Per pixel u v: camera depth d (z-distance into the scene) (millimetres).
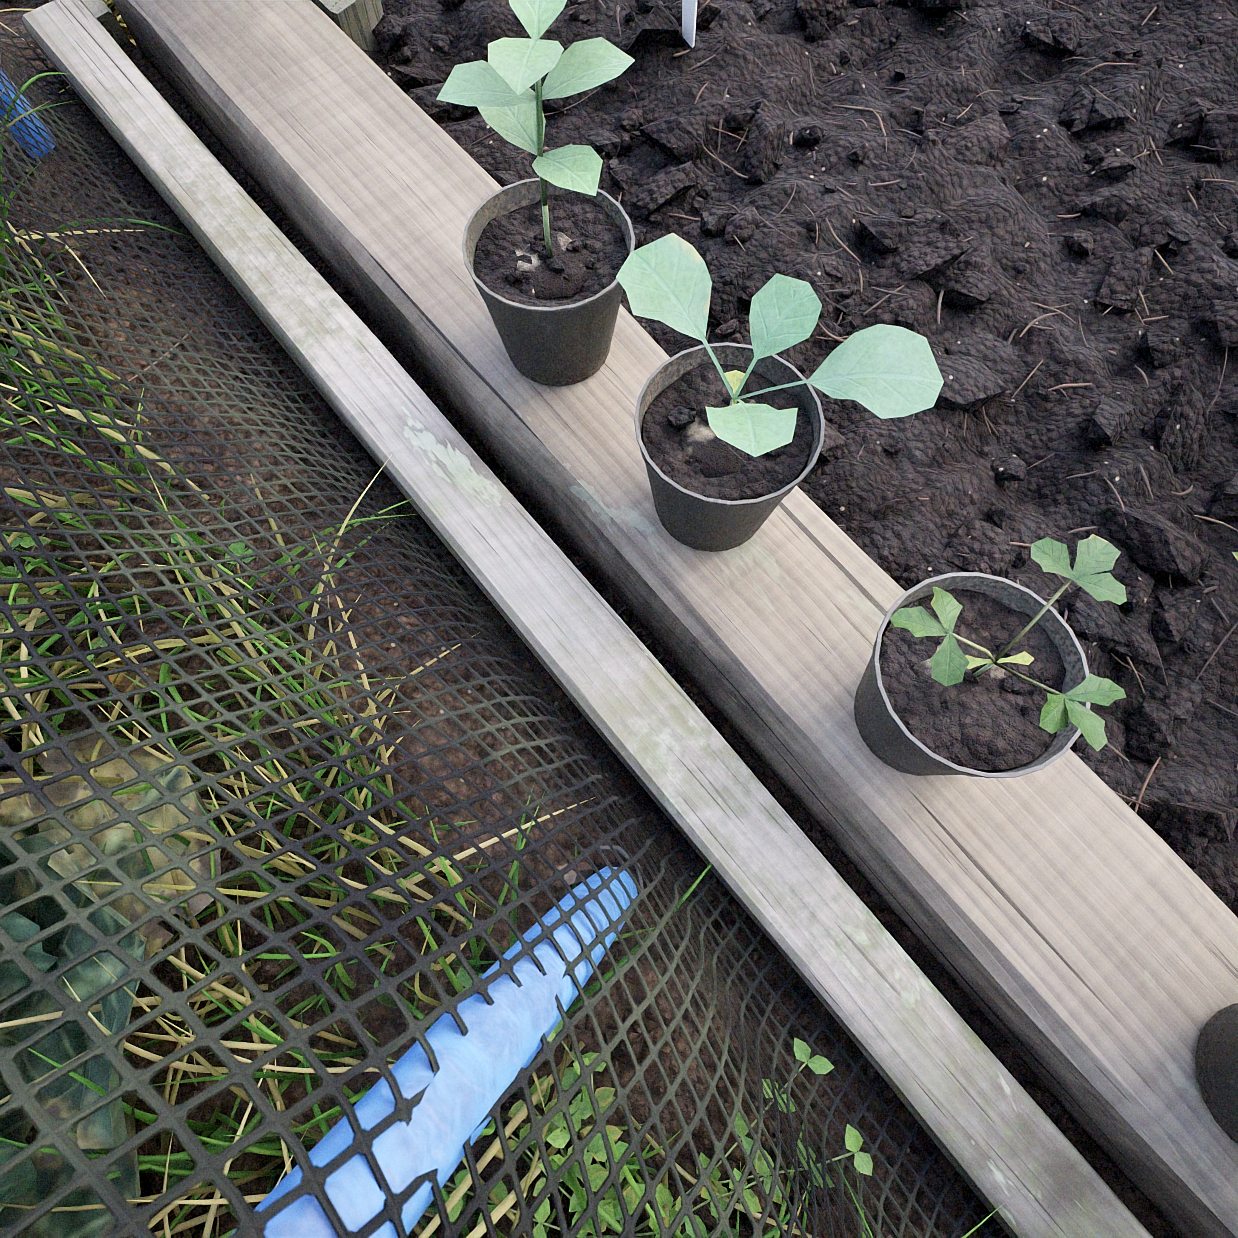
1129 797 440
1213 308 538
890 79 646
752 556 437
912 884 386
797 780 438
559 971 229
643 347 486
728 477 377
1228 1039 334
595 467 458
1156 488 508
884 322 536
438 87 616
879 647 335
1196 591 478
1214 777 440
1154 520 480
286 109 554
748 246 553
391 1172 151
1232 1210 341
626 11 626
